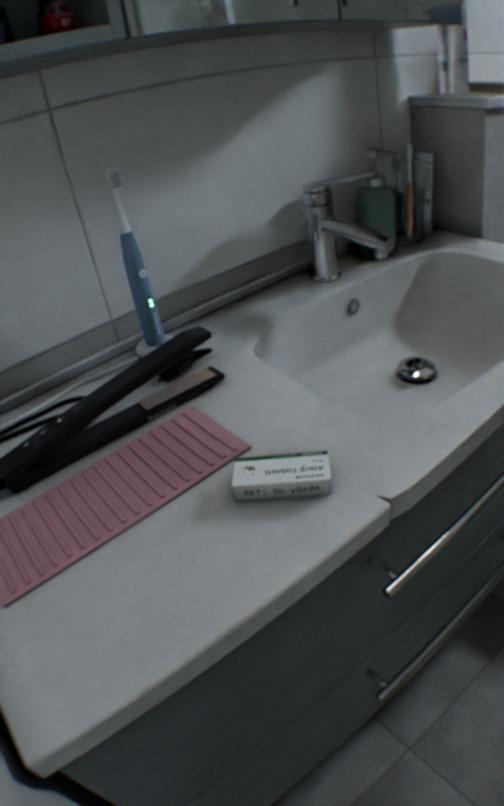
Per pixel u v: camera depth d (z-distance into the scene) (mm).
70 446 540
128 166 632
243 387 612
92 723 304
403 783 874
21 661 347
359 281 826
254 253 820
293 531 424
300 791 895
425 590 635
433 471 461
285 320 751
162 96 616
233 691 423
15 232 576
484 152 830
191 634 355
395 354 842
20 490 509
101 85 562
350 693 633
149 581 400
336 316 817
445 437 488
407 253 897
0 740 306
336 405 558
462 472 543
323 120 793
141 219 676
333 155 838
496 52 1003
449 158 894
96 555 429
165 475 499
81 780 340
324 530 419
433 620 729
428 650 634
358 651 575
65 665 342
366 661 611
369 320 865
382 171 927
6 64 384
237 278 820
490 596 1199
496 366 574
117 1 400
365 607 525
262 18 493
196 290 780
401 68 849
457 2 659
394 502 443
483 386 545
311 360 805
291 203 825
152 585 396
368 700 707
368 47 783
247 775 545
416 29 831
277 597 376
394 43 814
